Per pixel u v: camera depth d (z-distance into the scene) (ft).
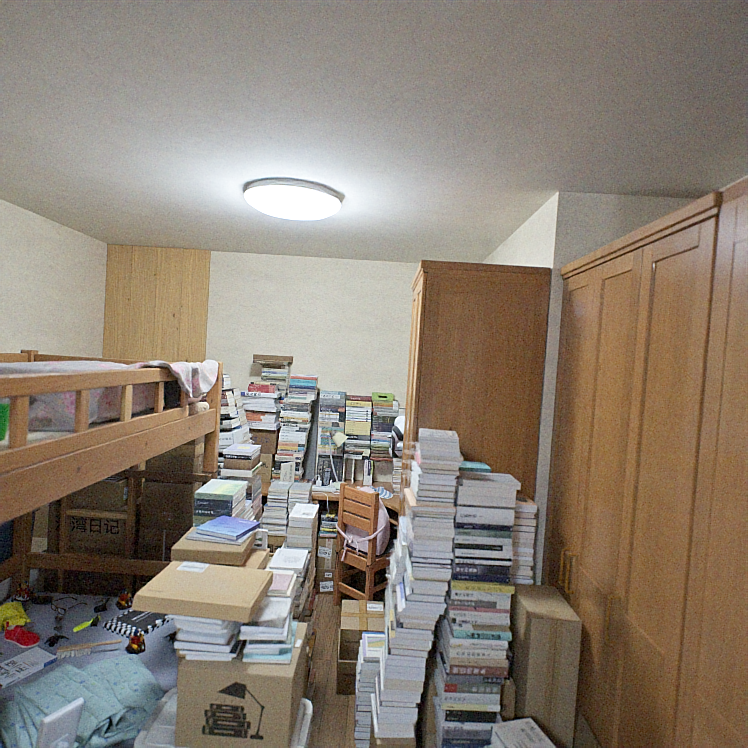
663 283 5.044
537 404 7.936
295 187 8.018
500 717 6.130
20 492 4.407
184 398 8.060
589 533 6.372
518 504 7.225
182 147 7.007
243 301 14.436
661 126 5.573
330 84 5.134
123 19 4.305
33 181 8.969
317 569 12.781
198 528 7.223
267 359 13.730
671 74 4.601
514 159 6.710
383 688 6.142
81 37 4.600
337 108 5.625
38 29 4.520
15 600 9.352
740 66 4.420
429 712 6.460
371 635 8.098
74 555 9.905
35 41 4.707
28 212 11.087
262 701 5.350
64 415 5.765
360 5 3.952
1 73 5.323
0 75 5.366
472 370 7.941
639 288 5.466
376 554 11.700
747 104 5.021
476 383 7.947
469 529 6.167
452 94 5.180
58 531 10.304
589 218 7.807
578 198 7.800
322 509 13.911
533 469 7.972
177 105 5.789
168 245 13.991
